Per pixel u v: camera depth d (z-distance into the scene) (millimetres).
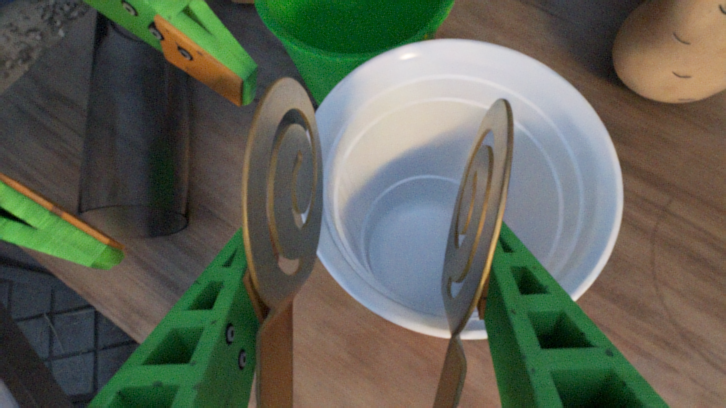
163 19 81
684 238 245
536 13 300
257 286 73
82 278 248
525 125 161
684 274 239
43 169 271
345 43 257
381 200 223
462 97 166
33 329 1085
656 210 251
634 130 268
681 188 255
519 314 69
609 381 61
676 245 244
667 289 236
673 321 231
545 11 300
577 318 67
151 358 68
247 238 68
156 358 69
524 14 300
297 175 91
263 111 72
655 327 230
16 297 1113
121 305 242
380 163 194
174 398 61
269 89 75
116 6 88
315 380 226
